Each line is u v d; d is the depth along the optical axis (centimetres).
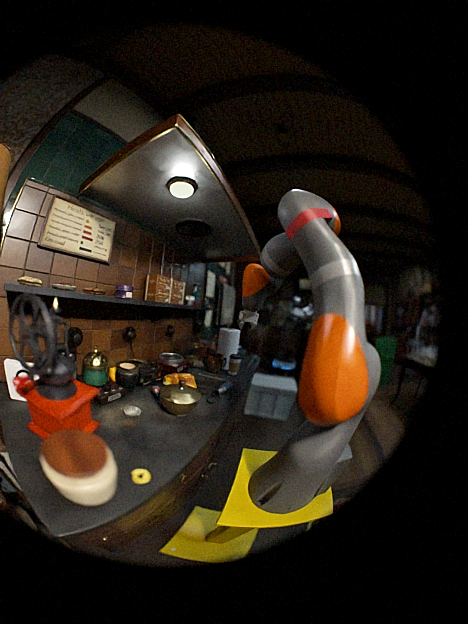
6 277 36.9
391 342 96.6
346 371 13.7
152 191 56.2
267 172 147.0
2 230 34.3
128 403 47.1
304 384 20.1
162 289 84.9
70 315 57.7
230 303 186.9
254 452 34.8
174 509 32.1
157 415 42.6
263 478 18.9
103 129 55.4
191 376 66.6
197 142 32.3
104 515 7.3
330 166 82.6
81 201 56.2
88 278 63.1
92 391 31.9
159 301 83.4
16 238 38.5
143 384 59.9
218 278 177.1
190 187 48.8
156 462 23.6
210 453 49.1
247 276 66.0
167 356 89.2
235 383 68.4
